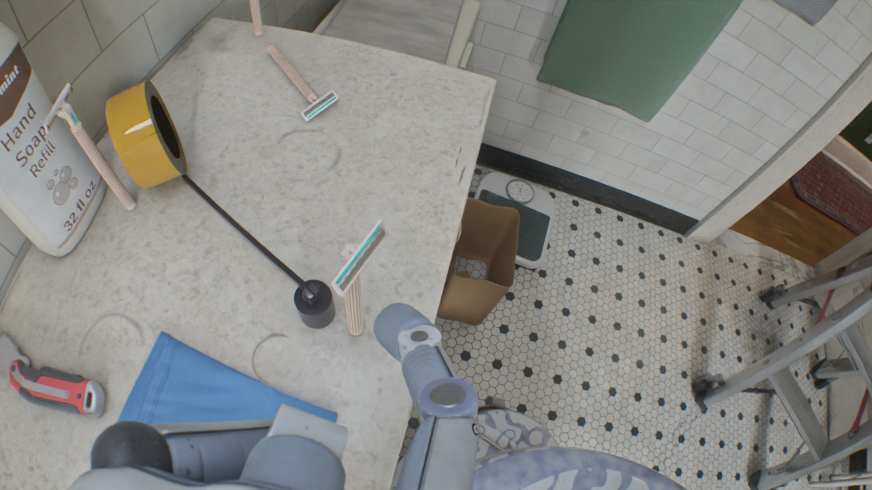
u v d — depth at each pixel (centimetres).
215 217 34.1
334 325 31.6
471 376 111.1
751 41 79.3
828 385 120.5
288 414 8.1
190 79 41.5
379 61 47.1
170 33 44.0
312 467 6.7
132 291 29.5
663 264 140.7
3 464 19.3
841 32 64.3
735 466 107.9
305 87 41.7
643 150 122.2
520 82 113.6
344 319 32.0
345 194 37.4
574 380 115.1
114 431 6.1
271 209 35.4
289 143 39.1
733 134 105.1
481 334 117.4
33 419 22.2
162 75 41.2
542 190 139.5
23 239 29.9
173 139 34.5
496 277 110.9
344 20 78.0
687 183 128.0
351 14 79.4
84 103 34.0
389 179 39.0
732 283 143.1
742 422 115.8
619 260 137.9
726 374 123.7
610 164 131.5
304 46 46.6
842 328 76.3
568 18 80.4
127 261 30.5
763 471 102.9
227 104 40.4
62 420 23.1
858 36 62.2
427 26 80.2
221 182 35.8
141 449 6.1
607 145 124.9
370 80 45.2
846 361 110.6
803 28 69.5
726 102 97.2
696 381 117.3
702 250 147.8
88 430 23.5
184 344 28.4
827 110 81.9
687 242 148.1
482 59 109.9
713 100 98.3
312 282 29.5
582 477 34.8
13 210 21.9
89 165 29.4
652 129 114.1
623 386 116.4
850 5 57.3
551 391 112.5
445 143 42.3
